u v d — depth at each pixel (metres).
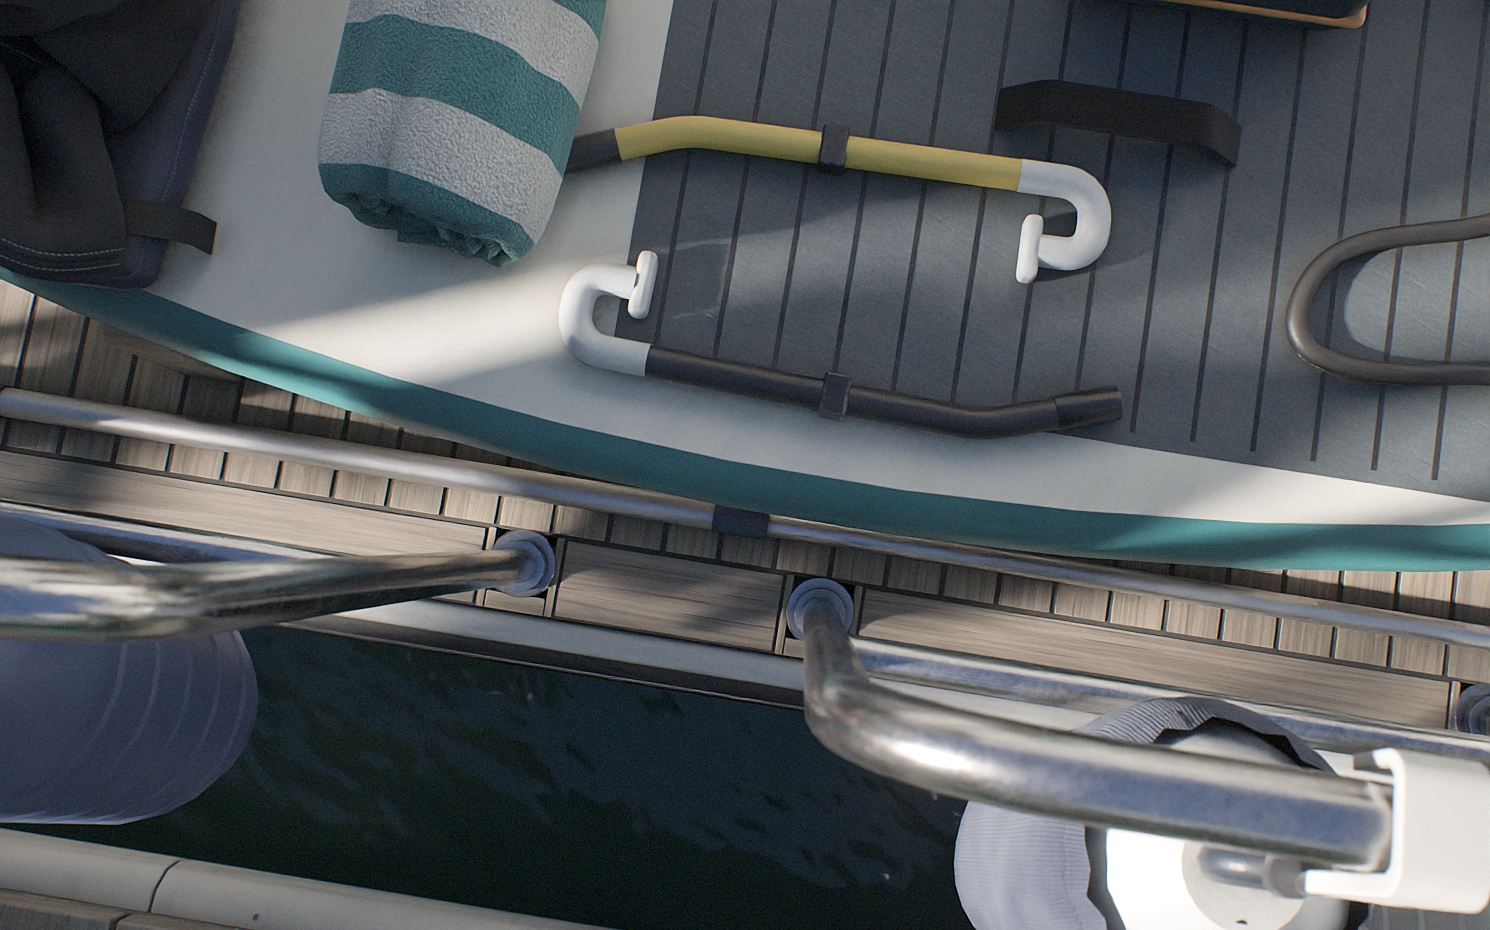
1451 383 0.977
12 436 1.241
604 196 1.002
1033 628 1.223
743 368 0.966
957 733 0.467
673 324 0.991
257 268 0.996
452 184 0.846
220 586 0.560
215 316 0.992
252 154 1.005
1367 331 0.991
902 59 1.013
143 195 0.963
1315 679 1.218
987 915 0.848
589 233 0.999
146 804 0.858
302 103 1.010
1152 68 1.012
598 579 1.227
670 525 1.232
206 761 0.880
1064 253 0.973
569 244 0.998
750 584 1.226
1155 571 1.228
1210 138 0.975
